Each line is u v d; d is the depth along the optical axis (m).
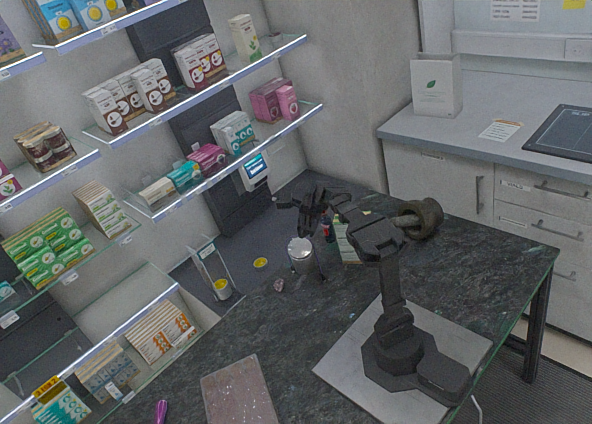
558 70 1.857
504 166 1.594
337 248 1.635
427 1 1.867
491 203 1.733
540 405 1.726
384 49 1.822
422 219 1.487
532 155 1.502
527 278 1.328
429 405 1.083
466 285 1.363
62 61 1.461
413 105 1.899
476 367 1.137
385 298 1.020
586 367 1.804
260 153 1.949
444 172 1.810
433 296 1.360
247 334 1.418
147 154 1.768
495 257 1.422
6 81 1.368
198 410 1.246
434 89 1.790
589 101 1.681
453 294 1.348
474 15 1.976
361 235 0.953
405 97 2.025
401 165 1.960
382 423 1.084
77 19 1.306
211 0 1.766
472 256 1.449
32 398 1.465
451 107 1.792
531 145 1.528
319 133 2.185
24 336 1.555
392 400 1.116
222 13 1.816
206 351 1.405
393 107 1.983
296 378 1.251
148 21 1.542
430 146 1.748
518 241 1.452
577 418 1.658
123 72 1.612
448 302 1.329
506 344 1.767
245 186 1.983
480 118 1.773
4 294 1.404
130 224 1.564
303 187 2.280
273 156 2.237
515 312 1.247
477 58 2.087
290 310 1.453
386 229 0.952
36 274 1.386
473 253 1.458
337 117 2.022
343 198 1.117
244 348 1.378
